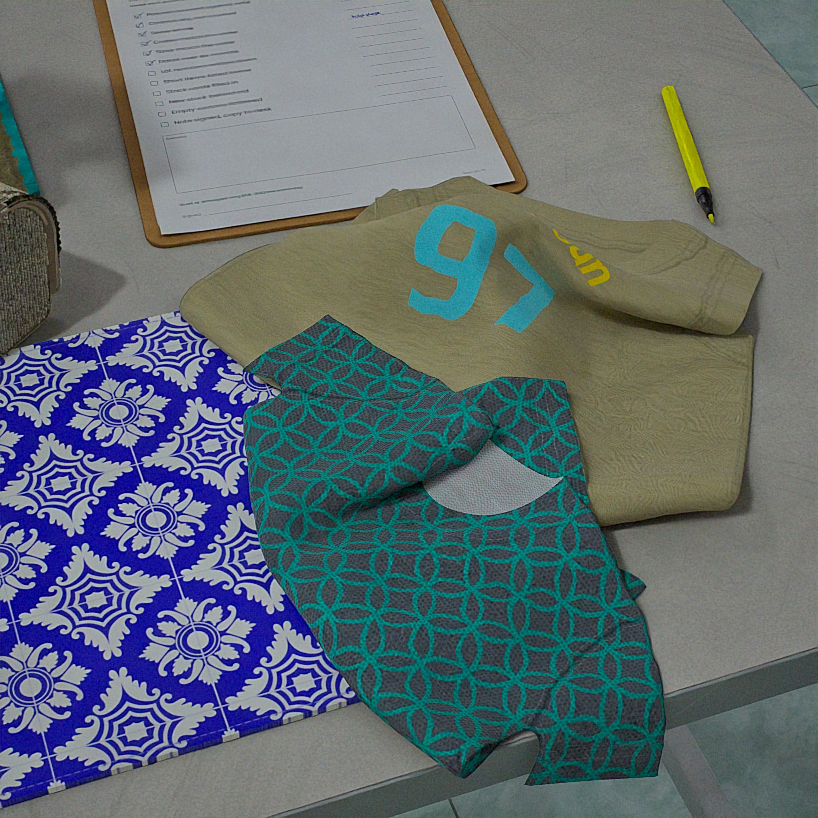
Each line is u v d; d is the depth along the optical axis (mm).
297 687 781
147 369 922
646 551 844
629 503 841
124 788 749
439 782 766
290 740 767
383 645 779
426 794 770
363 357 914
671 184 1042
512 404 871
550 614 805
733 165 1055
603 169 1051
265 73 1110
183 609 811
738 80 1117
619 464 868
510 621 796
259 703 775
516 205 922
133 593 817
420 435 850
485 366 882
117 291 971
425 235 905
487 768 772
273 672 787
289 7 1163
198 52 1126
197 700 776
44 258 927
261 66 1116
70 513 852
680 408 902
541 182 1042
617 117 1088
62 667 788
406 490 855
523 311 898
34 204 904
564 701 775
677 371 922
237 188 1029
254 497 842
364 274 923
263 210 1015
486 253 903
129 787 750
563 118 1087
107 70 1119
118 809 742
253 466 856
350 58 1123
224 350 923
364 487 836
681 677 792
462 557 814
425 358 908
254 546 838
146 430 891
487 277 896
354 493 835
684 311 927
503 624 794
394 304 918
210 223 1006
